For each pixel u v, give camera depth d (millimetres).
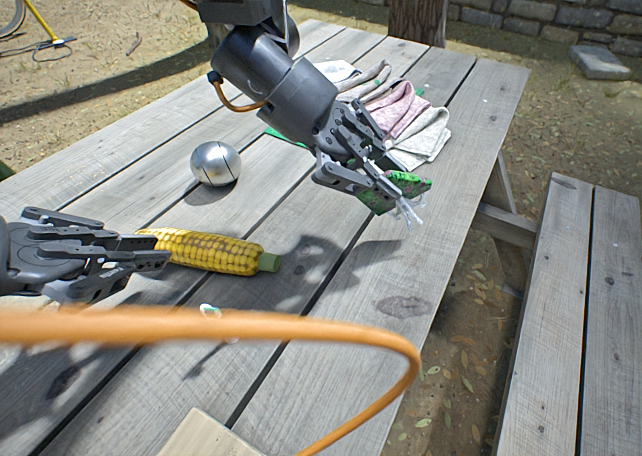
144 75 2196
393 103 587
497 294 1170
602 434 543
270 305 380
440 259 429
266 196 498
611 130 1894
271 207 486
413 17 2351
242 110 279
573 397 579
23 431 294
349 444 293
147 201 485
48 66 2248
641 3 2359
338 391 322
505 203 913
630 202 911
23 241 258
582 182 962
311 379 328
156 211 472
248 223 462
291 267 415
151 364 334
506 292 1176
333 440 174
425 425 896
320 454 288
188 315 56
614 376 604
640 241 819
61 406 307
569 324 669
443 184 526
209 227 455
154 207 477
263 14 264
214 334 58
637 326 670
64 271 256
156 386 321
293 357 342
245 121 632
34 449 287
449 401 936
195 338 56
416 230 461
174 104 666
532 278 740
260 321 65
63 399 311
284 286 397
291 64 285
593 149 1769
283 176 529
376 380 329
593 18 2550
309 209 482
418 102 607
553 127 1897
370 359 343
